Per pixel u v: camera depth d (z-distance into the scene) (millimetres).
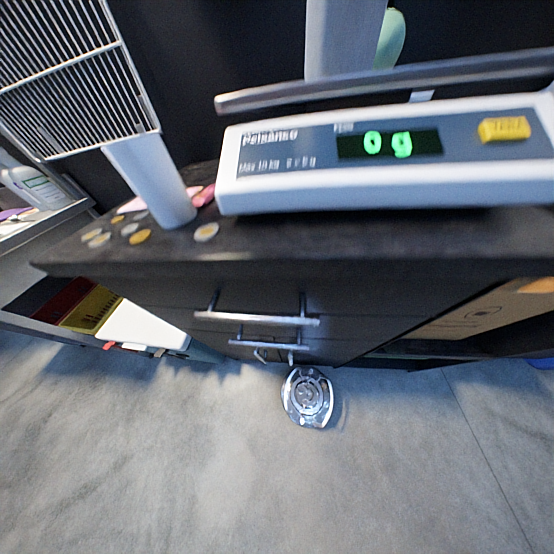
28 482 577
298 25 248
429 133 106
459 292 161
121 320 596
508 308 268
